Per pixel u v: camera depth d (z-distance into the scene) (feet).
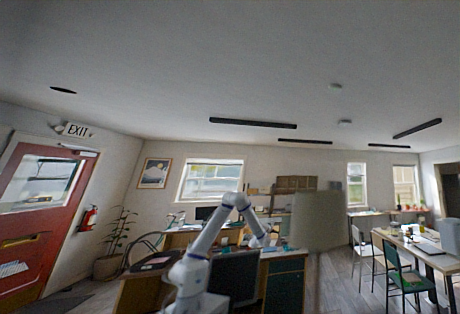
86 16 3.102
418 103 6.662
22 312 7.106
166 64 4.400
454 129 10.146
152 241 11.392
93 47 3.832
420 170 18.852
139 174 12.119
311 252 12.756
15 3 2.872
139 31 3.417
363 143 14.135
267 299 6.092
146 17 3.121
